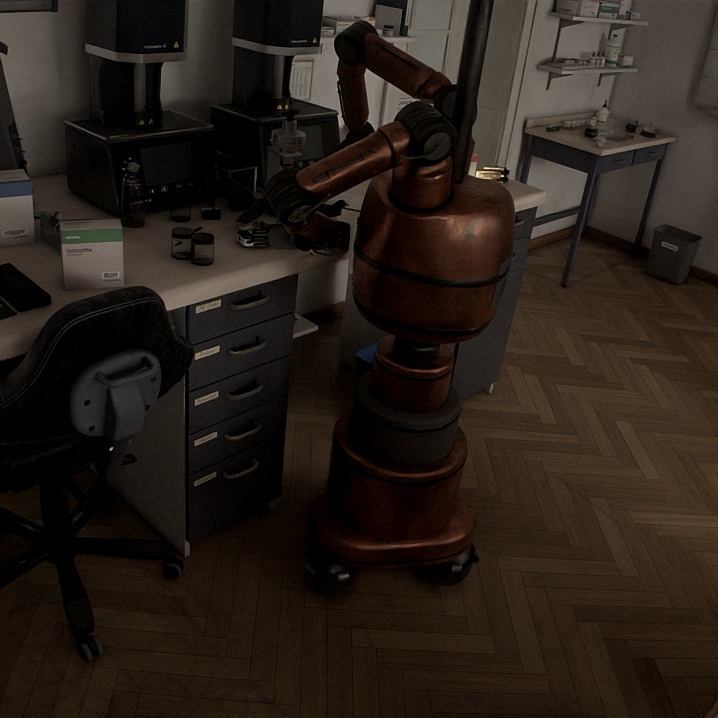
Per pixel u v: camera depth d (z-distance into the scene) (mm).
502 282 1932
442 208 1785
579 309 4469
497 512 2798
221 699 1990
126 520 2538
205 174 2436
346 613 2305
